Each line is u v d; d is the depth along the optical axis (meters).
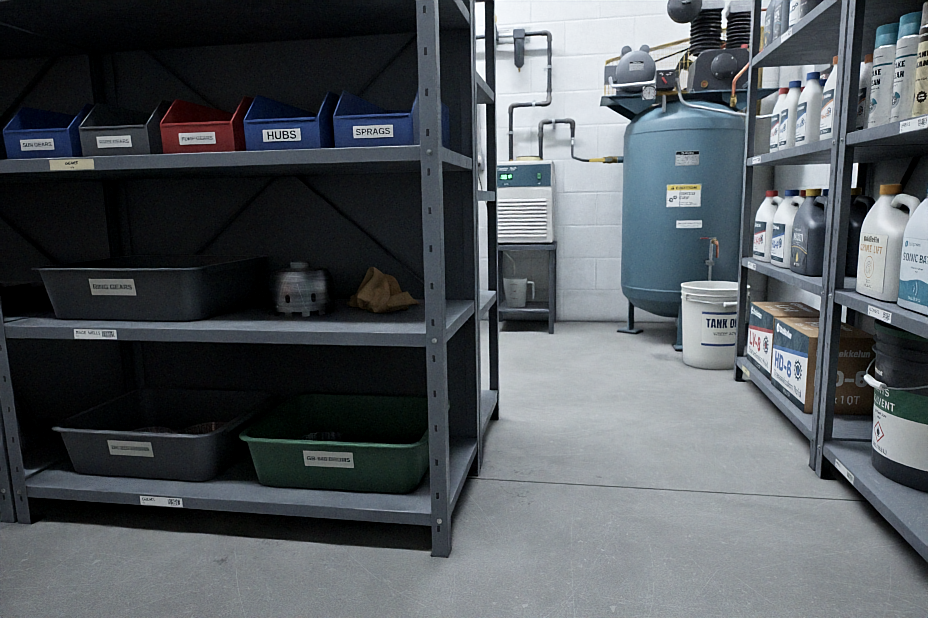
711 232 3.139
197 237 1.876
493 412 2.285
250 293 1.716
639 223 3.272
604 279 3.991
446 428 1.350
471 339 1.769
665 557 1.368
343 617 1.189
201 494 1.486
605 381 2.703
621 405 2.384
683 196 3.117
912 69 1.394
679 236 3.151
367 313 1.561
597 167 3.890
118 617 1.201
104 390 2.016
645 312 3.980
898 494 1.422
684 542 1.426
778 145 2.271
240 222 1.845
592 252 3.977
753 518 1.527
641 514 1.557
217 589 1.283
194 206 1.862
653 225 3.208
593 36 3.775
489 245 2.191
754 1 2.435
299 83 1.749
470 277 1.741
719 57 3.155
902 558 1.348
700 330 2.847
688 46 3.422
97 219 1.924
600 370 2.879
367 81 1.694
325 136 1.352
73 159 1.387
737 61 3.158
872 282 1.508
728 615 1.174
